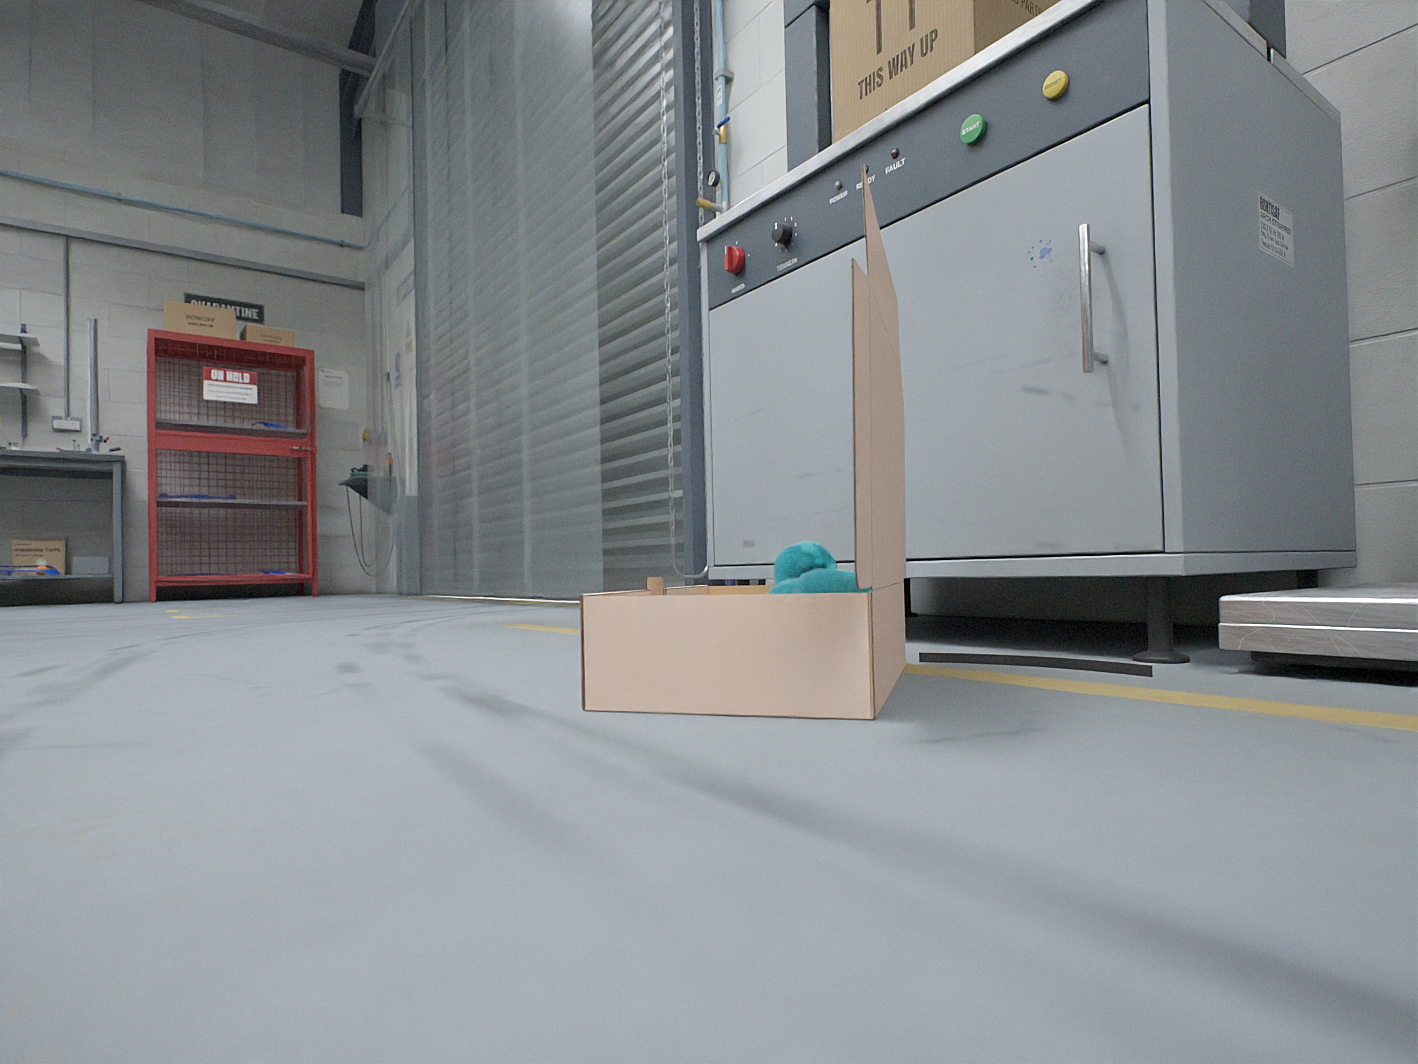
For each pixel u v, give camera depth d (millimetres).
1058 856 321
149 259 5548
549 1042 202
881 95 1287
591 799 418
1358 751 482
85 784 473
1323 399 1146
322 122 6342
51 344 5223
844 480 1285
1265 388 1020
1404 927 253
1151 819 365
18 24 5259
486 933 264
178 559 5601
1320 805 379
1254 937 249
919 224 1158
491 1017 214
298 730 628
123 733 632
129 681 968
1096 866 310
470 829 373
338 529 6222
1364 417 1239
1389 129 1212
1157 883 292
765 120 2403
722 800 410
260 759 529
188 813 409
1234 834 342
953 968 234
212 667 1105
